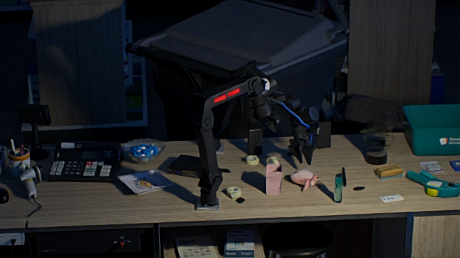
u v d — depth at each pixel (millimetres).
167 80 6066
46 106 4987
